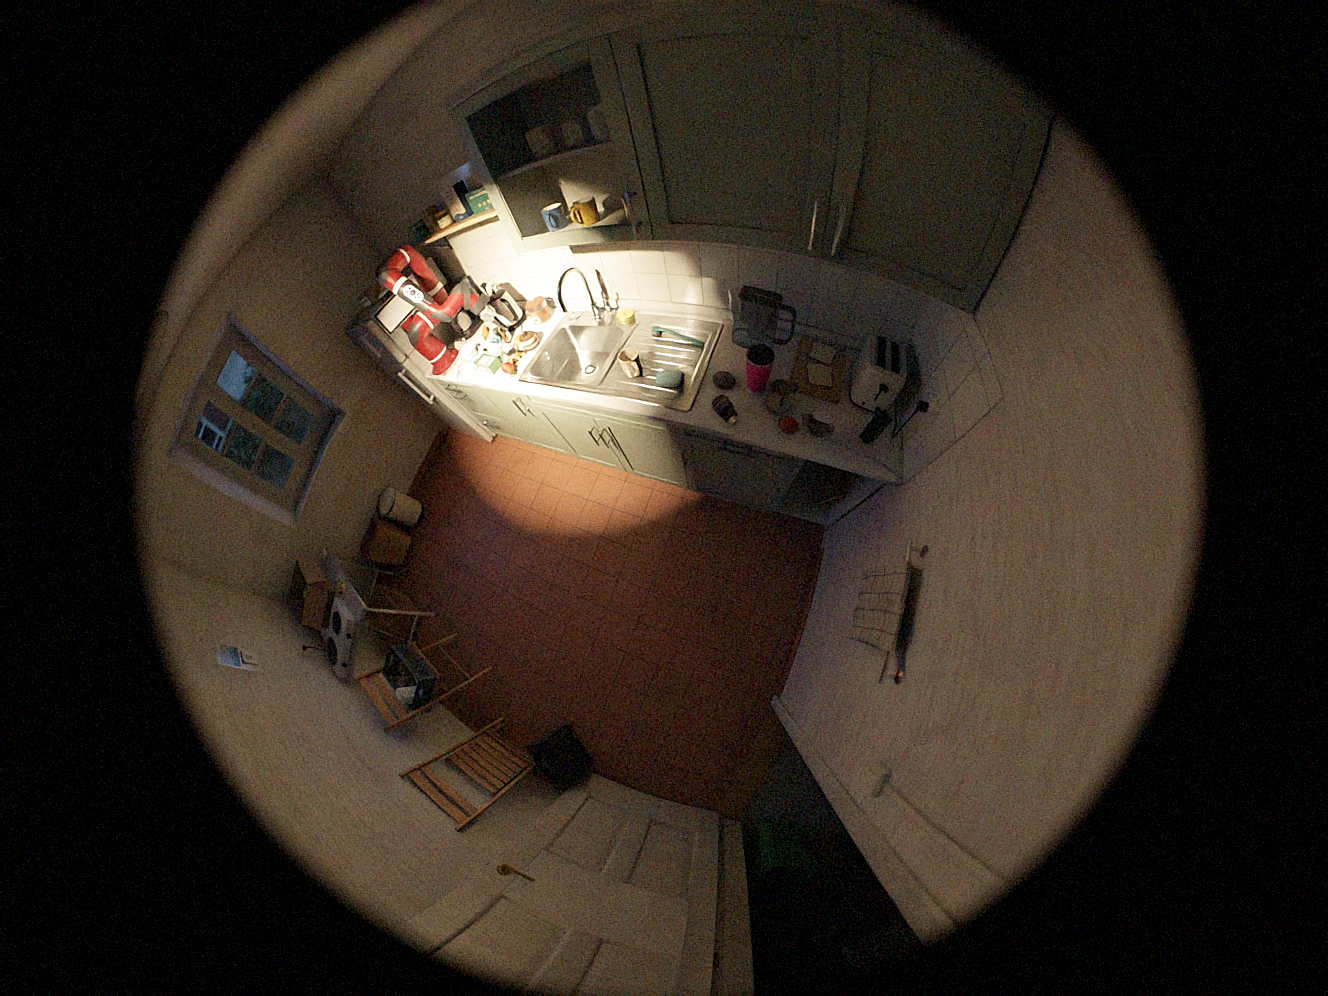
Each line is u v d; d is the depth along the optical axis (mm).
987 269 355
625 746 1339
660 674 1509
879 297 845
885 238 469
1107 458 114
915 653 504
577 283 1305
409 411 2023
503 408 1632
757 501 1599
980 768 148
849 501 1306
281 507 1053
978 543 421
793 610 1552
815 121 282
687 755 1282
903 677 503
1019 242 227
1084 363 147
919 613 558
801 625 1476
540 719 1440
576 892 339
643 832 816
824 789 493
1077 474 179
